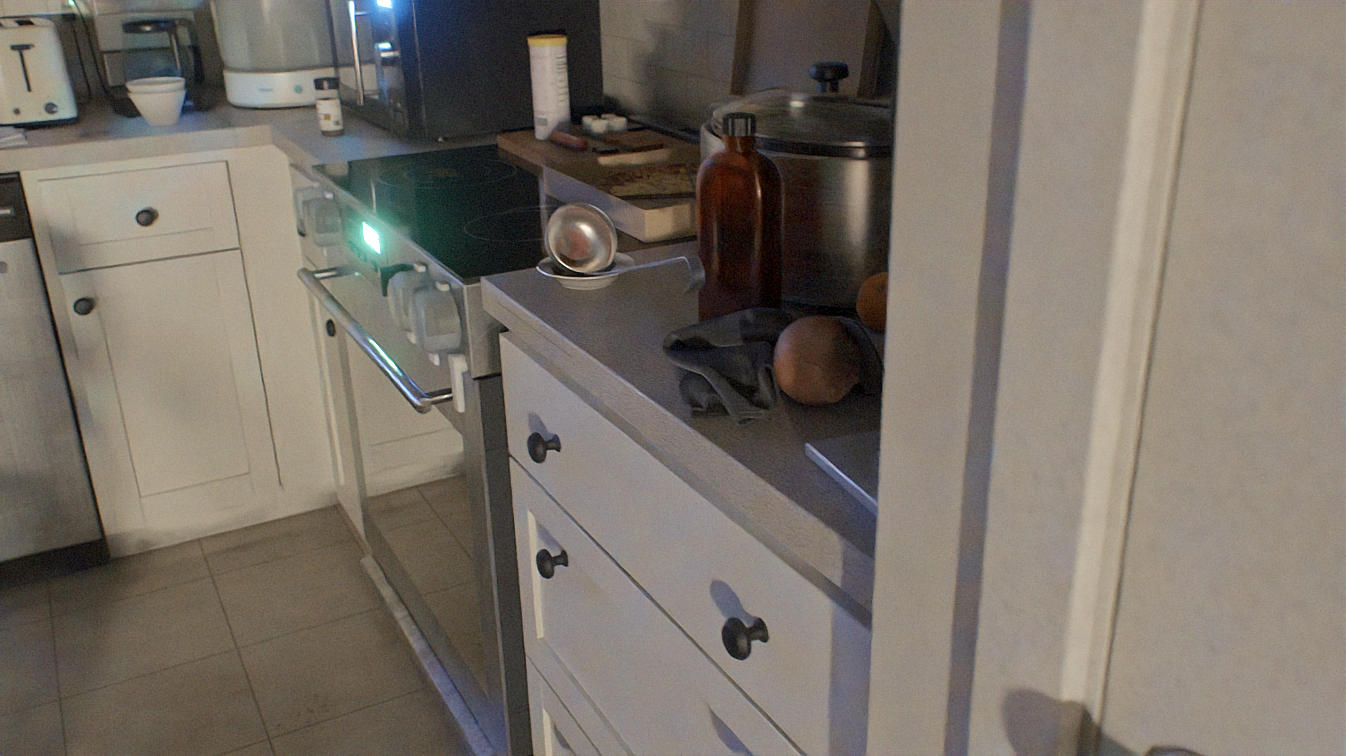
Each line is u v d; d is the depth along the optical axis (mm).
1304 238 423
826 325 981
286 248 2492
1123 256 479
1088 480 517
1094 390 503
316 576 2527
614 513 1181
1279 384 443
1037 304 522
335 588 2481
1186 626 505
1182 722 518
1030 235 518
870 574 778
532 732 1600
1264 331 444
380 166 1970
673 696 1161
